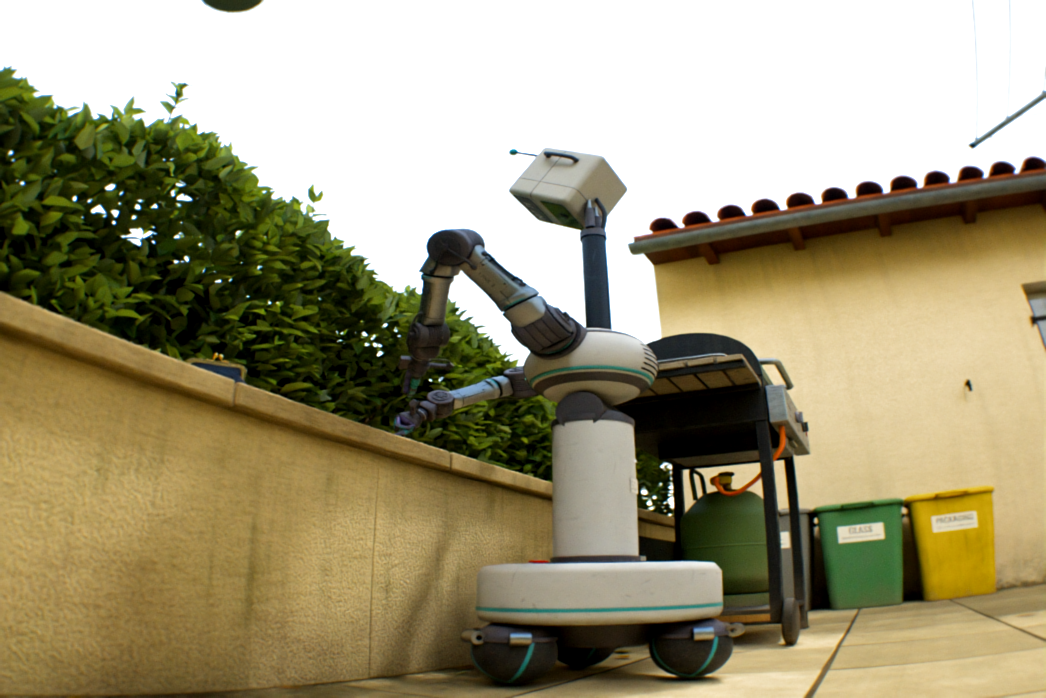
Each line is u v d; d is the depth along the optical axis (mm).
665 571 1066
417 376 1408
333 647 1002
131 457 795
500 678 1008
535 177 1612
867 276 3962
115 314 1222
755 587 1877
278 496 1004
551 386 1351
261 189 1667
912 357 3633
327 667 975
